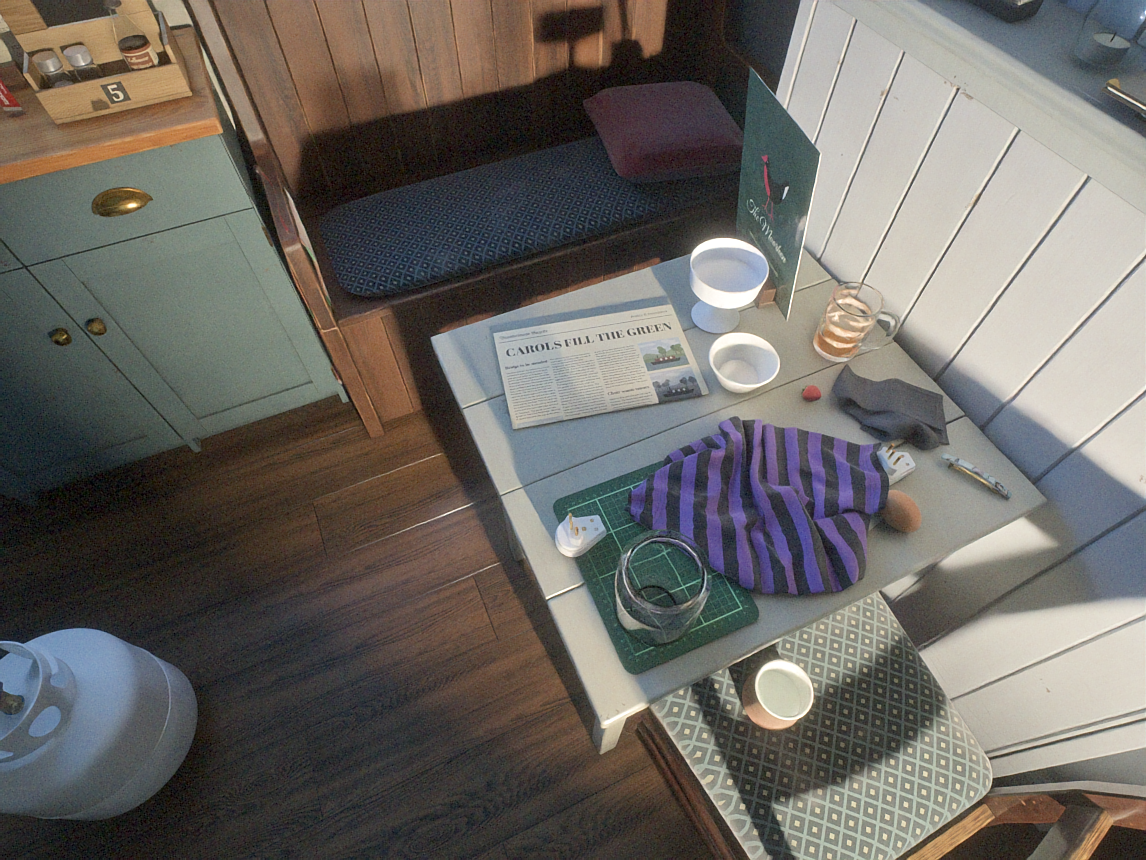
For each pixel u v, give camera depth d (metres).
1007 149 0.753
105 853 1.255
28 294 1.239
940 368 0.955
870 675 0.974
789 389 0.944
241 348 1.558
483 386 0.945
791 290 0.950
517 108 1.728
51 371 1.392
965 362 0.910
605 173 1.648
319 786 1.323
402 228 1.533
